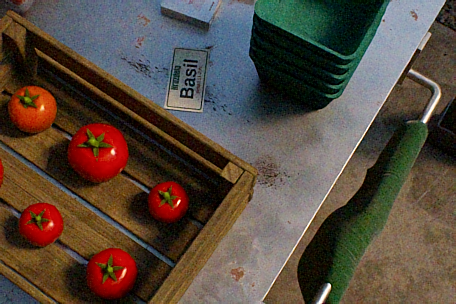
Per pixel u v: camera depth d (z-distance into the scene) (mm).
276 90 784
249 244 712
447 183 1701
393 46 814
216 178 722
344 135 766
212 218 627
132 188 722
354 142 763
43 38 693
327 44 713
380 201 811
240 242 712
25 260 688
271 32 663
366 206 809
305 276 933
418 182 1698
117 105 730
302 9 729
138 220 709
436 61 1836
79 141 685
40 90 717
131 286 656
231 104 774
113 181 725
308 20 724
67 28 803
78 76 742
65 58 701
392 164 831
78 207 712
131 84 778
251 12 823
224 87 782
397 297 1584
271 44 682
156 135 726
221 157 659
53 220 669
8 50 725
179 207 682
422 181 1699
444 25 1896
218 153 655
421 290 1593
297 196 735
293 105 777
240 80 787
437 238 1644
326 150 758
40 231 663
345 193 1678
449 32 1874
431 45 1855
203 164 710
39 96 711
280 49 681
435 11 836
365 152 1723
